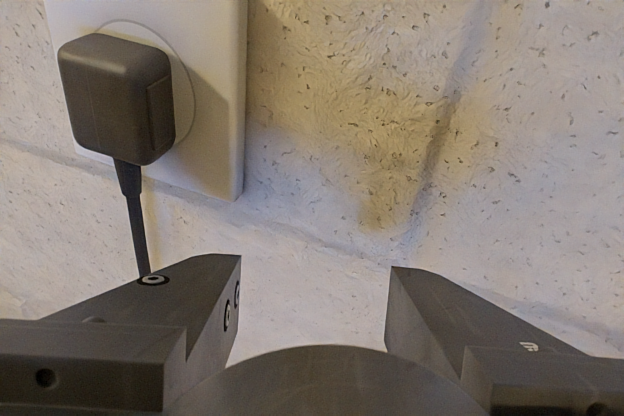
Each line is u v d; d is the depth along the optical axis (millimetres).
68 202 257
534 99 155
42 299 319
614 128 152
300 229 216
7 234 291
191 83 178
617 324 190
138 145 171
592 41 141
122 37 177
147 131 170
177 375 77
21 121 235
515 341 104
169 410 56
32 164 250
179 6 164
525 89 154
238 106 181
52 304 319
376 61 165
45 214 269
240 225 226
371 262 213
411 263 206
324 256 220
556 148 161
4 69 220
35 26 202
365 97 173
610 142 155
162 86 168
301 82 177
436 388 53
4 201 275
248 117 193
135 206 201
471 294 133
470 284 202
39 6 196
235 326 149
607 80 145
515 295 198
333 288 229
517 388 71
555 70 149
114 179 236
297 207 209
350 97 174
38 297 320
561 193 169
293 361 53
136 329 78
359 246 210
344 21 161
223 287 121
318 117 183
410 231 198
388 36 159
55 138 234
